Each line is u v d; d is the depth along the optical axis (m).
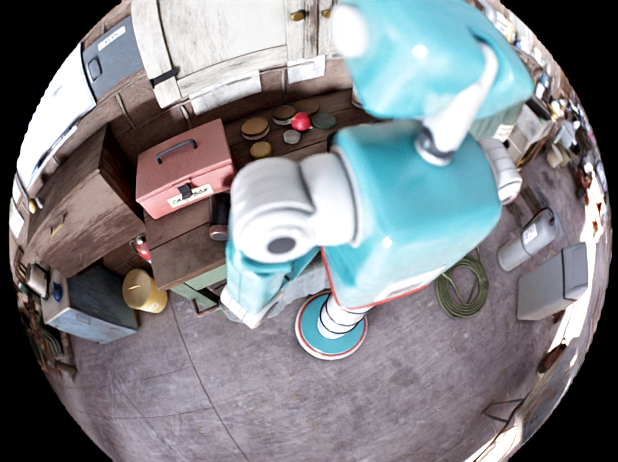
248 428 1.203
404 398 1.282
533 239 1.218
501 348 1.354
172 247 0.756
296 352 1.431
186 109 0.824
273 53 0.543
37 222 0.468
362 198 0.218
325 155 0.251
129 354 1.349
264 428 1.209
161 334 1.440
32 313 0.670
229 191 0.839
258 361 1.403
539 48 0.789
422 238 0.205
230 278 0.346
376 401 1.286
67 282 0.784
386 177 0.207
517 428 0.690
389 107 0.161
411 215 0.201
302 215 0.229
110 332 1.179
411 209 0.202
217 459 1.058
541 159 2.214
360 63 0.150
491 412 1.120
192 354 1.399
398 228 0.200
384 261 0.223
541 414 0.583
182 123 0.869
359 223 0.237
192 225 0.788
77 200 0.562
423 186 0.207
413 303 1.544
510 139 1.689
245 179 0.247
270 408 1.273
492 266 1.630
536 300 1.224
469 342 1.406
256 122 0.945
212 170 0.735
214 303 1.091
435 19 0.086
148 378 1.290
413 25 0.088
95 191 0.597
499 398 1.165
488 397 1.193
